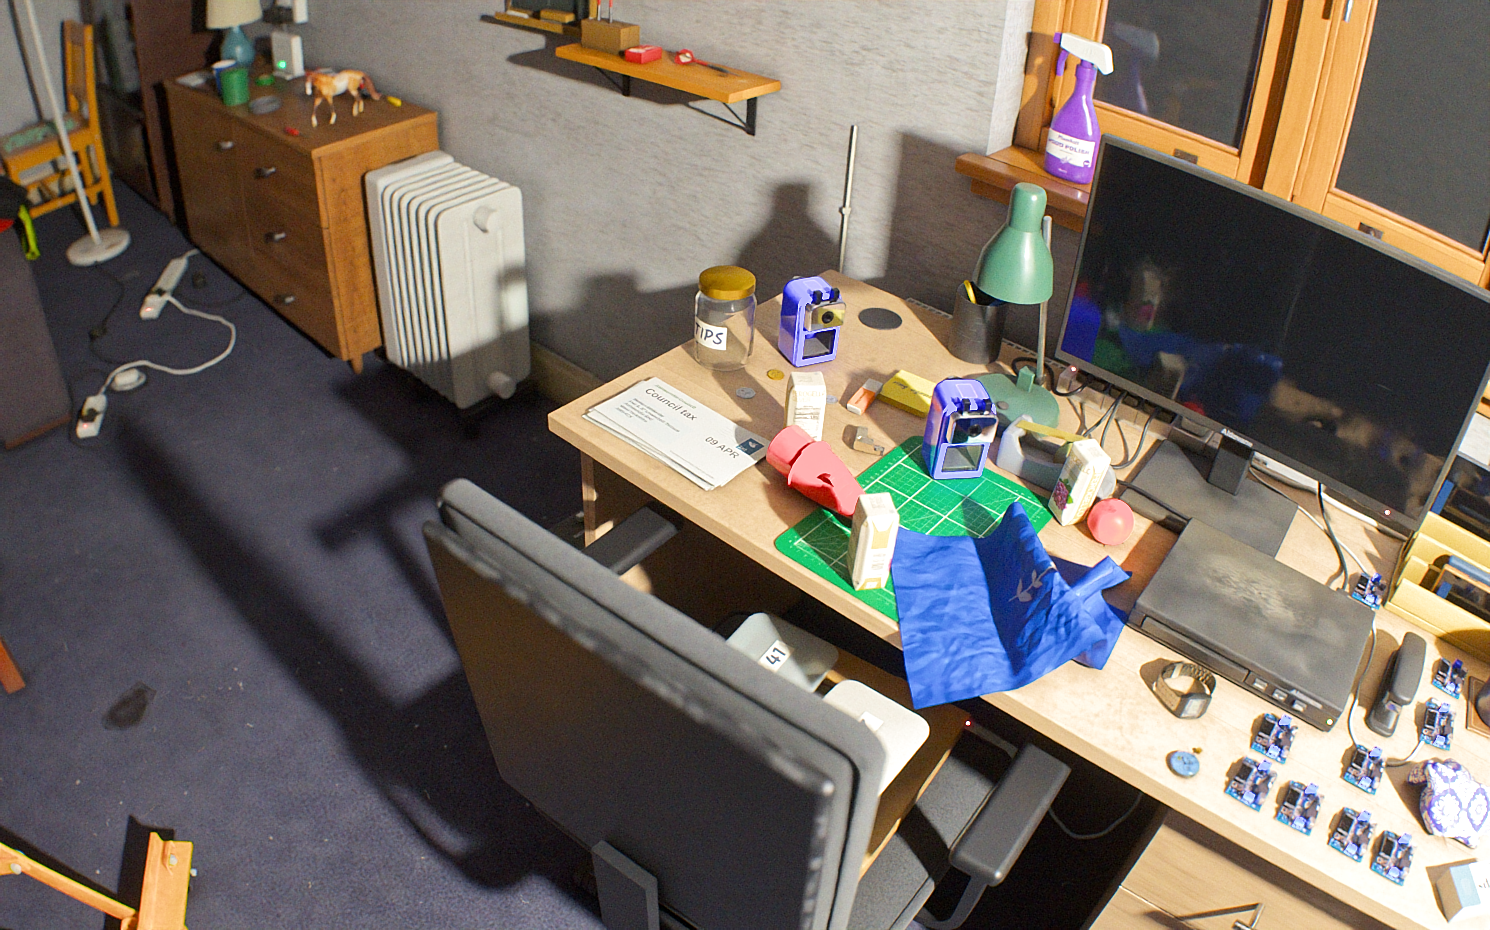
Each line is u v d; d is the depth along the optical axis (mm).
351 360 2683
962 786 1164
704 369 1411
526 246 2475
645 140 2035
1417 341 910
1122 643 998
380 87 2670
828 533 1131
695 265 2087
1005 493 1203
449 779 1649
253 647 1855
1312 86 1199
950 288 1680
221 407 2542
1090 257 1172
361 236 2471
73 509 2142
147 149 3870
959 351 1459
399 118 2438
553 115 2201
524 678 814
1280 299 1016
